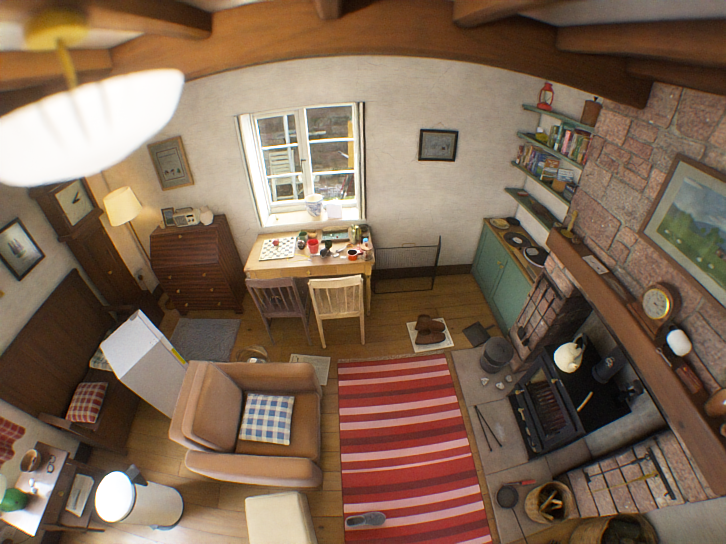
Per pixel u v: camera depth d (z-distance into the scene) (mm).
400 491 1516
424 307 2858
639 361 808
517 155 2260
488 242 2725
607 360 1177
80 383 1466
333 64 1696
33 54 286
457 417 1927
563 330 1780
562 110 1690
